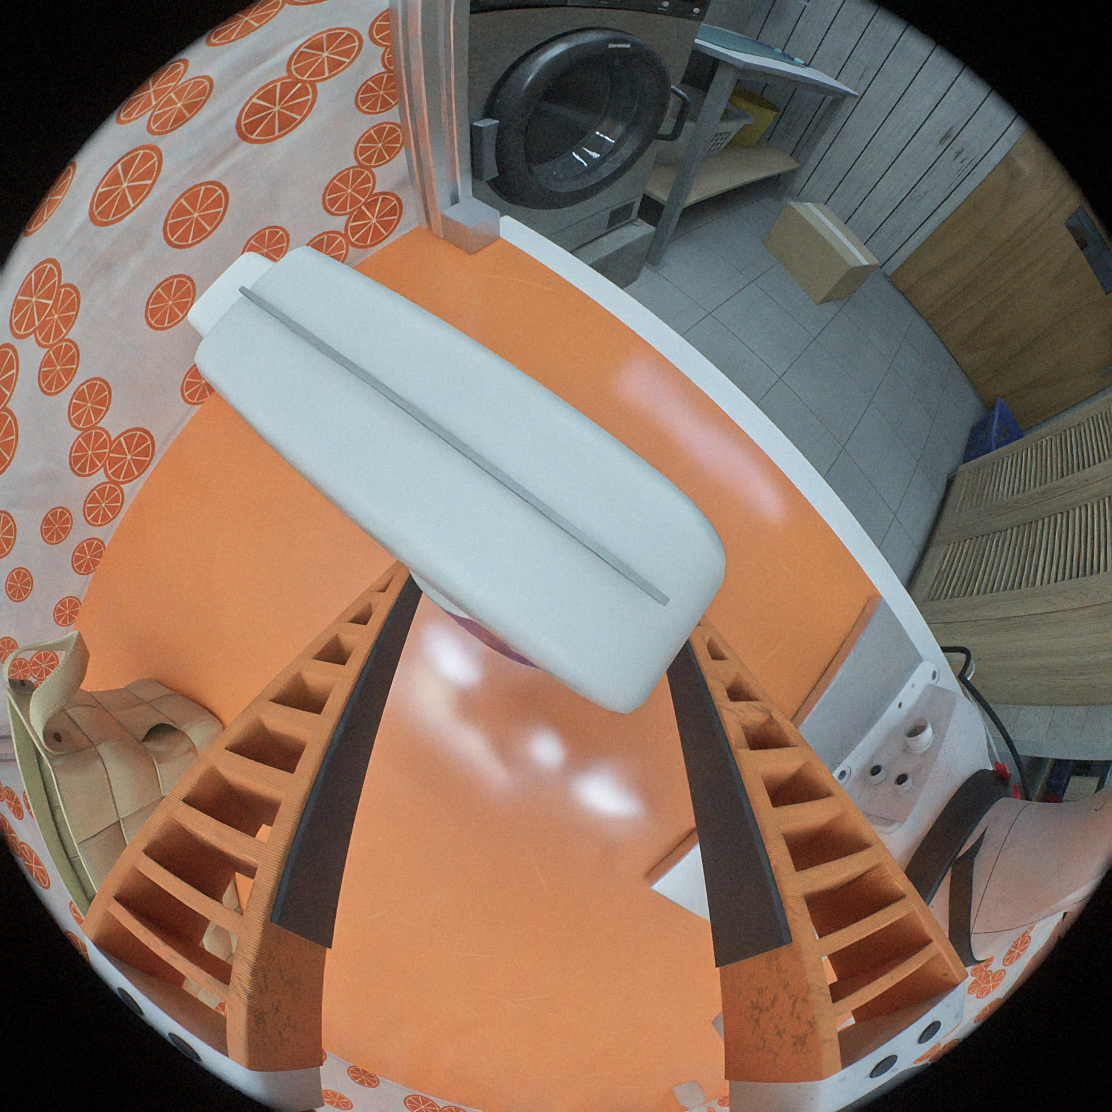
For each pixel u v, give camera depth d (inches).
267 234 8.03
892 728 10.38
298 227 8.77
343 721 2.02
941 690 9.78
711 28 19.37
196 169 3.88
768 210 54.60
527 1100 6.65
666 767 10.70
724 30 21.43
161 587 9.84
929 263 44.59
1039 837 2.55
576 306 12.58
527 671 10.78
